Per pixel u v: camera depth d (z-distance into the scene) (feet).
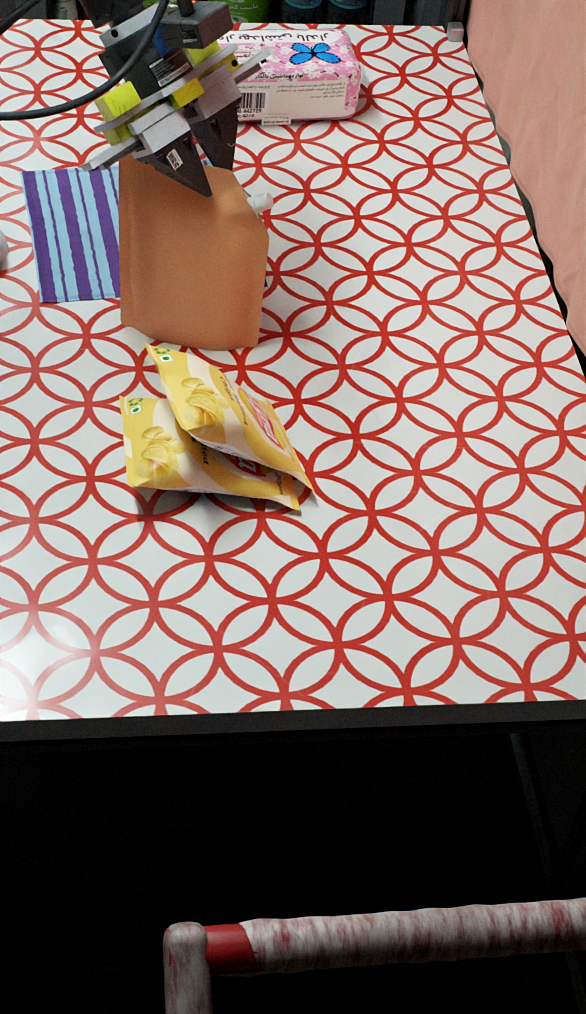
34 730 3.872
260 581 4.212
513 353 4.970
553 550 4.374
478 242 5.379
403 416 4.722
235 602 4.154
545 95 5.317
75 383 4.717
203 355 4.852
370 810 6.241
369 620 4.144
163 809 6.174
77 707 3.875
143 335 4.899
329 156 5.685
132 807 6.170
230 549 4.286
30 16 7.545
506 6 5.722
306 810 6.219
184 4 4.051
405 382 4.833
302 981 5.703
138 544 4.274
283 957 3.137
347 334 4.976
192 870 5.991
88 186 5.430
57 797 6.176
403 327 5.022
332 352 4.908
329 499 4.450
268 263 5.207
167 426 4.381
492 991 6.535
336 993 5.679
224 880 5.971
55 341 4.847
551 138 5.296
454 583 4.259
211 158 4.458
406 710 3.969
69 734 3.899
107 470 4.467
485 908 3.234
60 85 5.889
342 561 4.286
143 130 4.258
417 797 6.301
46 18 7.562
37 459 4.477
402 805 6.269
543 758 6.912
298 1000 5.650
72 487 4.409
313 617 4.137
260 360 4.855
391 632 4.120
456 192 5.582
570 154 5.063
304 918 3.195
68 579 4.167
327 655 4.050
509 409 4.780
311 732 4.065
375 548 4.329
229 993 5.649
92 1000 5.592
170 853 6.037
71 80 5.919
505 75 5.797
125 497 4.396
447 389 4.824
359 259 5.260
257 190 5.500
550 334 5.052
